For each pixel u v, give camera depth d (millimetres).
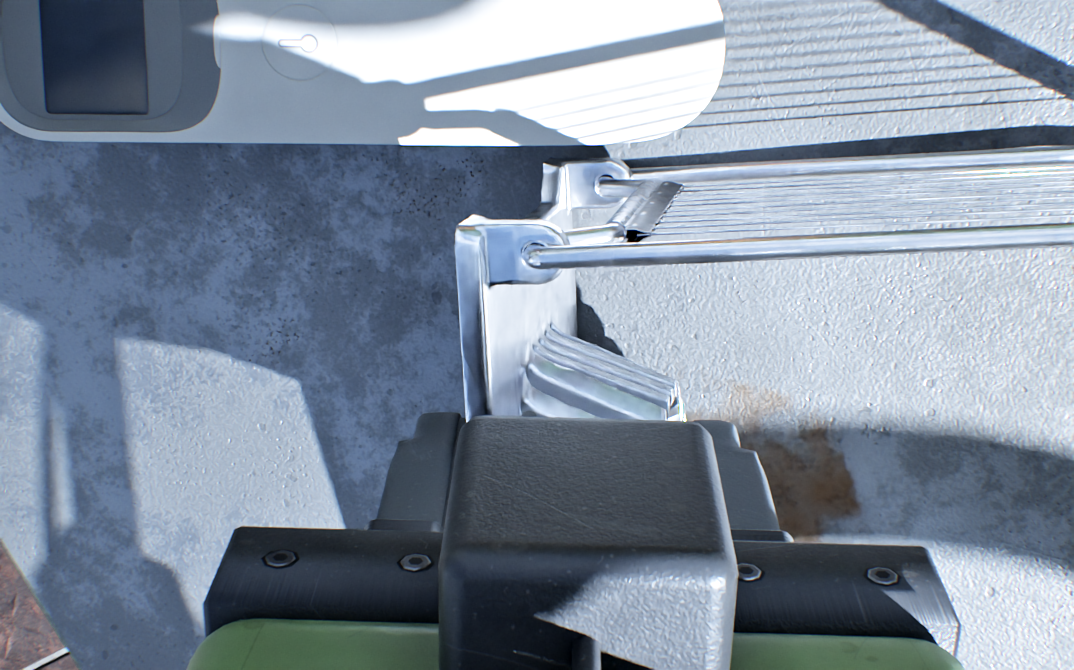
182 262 317
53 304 325
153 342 323
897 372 293
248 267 314
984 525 296
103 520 335
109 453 331
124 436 329
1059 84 275
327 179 306
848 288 291
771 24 282
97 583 340
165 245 317
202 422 325
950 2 275
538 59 266
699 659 156
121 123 267
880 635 181
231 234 313
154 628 339
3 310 328
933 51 278
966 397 291
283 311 315
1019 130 278
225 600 182
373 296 310
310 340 315
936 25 277
